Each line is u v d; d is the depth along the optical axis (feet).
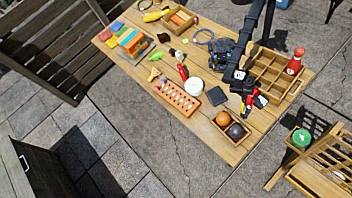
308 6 7.419
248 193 5.299
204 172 5.793
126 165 6.458
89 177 6.591
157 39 5.150
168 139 6.497
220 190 5.492
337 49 6.424
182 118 4.031
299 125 5.716
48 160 6.431
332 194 4.144
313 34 6.868
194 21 5.012
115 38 5.520
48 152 6.811
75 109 7.984
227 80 2.680
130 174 6.298
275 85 3.691
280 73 3.713
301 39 6.895
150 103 7.256
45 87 6.699
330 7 7.168
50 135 7.726
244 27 2.949
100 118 7.501
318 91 6.003
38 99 8.743
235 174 5.574
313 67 6.357
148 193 5.915
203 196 5.528
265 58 4.129
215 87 4.084
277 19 7.510
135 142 6.732
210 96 4.023
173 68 4.641
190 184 5.745
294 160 4.118
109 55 5.325
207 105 4.022
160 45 5.034
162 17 5.102
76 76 7.529
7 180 5.021
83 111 7.841
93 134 7.270
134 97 7.538
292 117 5.861
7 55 5.511
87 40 7.019
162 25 5.364
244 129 3.577
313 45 6.689
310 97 5.998
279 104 3.613
